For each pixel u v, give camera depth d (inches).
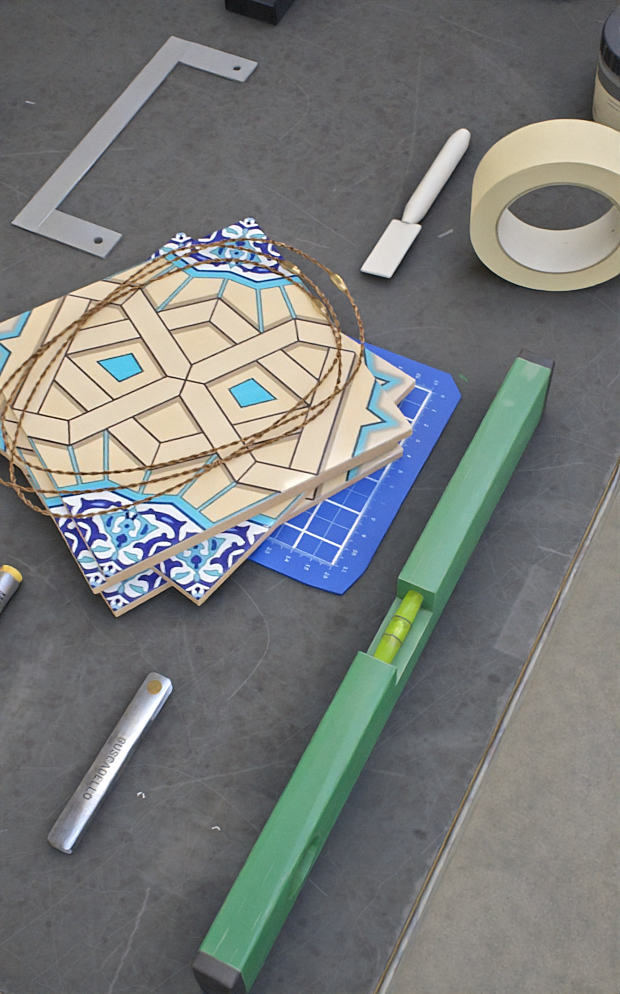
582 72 37.65
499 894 58.33
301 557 28.99
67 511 28.63
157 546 27.74
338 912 24.81
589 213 34.58
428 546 26.87
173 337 30.84
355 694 25.12
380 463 29.99
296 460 28.87
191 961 24.40
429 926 57.66
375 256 33.56
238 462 28.87
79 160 36.18
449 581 27.43
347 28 39.05
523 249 32.71
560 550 28.99
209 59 38.35
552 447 30.51
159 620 28.34
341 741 24.61
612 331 32.36
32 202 35.34
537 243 33.01
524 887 58.47
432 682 27.34
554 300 32.97
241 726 26.94
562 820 60.09
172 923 24.79
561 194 35.00
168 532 27.92
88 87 37.95
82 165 36.07
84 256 34.30
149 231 34.72
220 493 28.44
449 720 26.87
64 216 35.01
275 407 29.67
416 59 38.18
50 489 28.95
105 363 30.45
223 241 32.08
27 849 25.66
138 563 27.59
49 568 29.14
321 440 29.15
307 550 29.09
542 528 29.31
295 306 31.28
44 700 27.39
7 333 31.00
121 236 34.60
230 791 26.18
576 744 62.08
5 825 25.94
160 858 25.48
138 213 35.10
